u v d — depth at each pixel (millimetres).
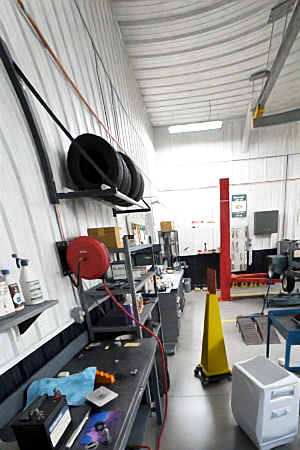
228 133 7002
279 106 6691
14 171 1508
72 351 1951
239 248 7971
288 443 2159
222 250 6479
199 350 4008
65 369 1774
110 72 3637
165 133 7048
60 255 1886
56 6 2462
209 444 2209
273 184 7364
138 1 4118
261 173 7297
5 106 1561
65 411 1167
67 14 2590
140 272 3030
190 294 7926
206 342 3002
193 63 4927
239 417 2233
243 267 8162
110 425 1198
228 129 6973
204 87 5541
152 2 4157
